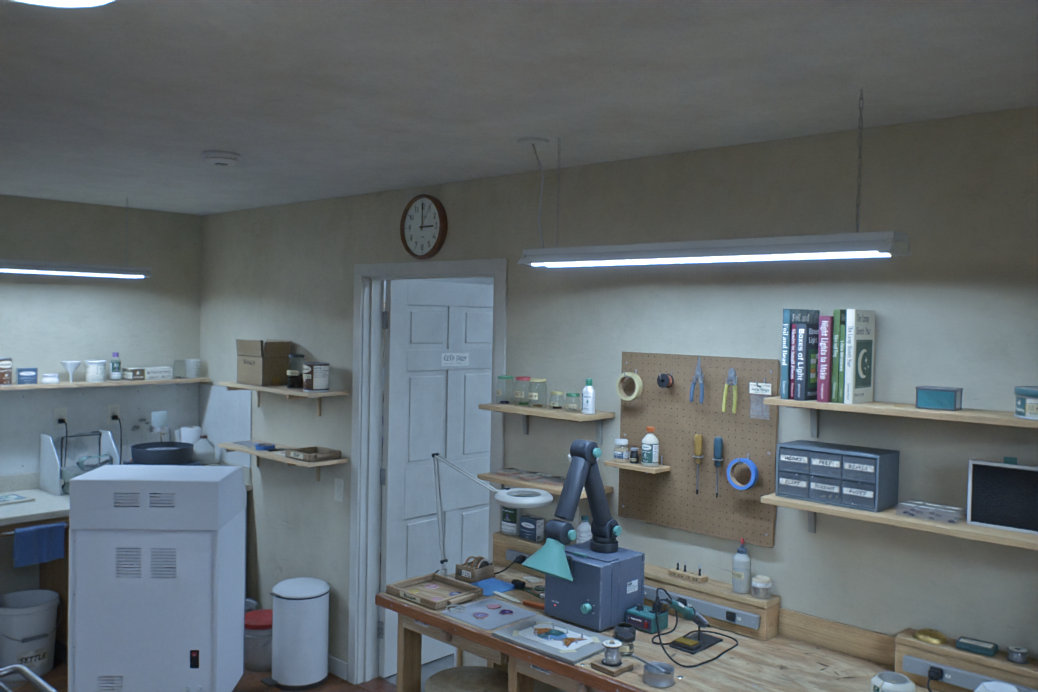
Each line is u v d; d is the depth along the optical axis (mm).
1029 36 1811
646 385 3206
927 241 2565
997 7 1650
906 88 2228
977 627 2479
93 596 3904
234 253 5243
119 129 2937
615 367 3334
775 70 2093
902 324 2614
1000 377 2436
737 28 1798
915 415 2386
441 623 2965
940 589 2546
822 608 2786
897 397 2625
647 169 3230
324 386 4427
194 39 1946
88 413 5053
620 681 2483
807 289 2815
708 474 3033
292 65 2134
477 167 3542
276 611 4383
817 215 2791
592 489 2960
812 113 2514
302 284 4757
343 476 4513
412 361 4569
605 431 3368
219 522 3908
